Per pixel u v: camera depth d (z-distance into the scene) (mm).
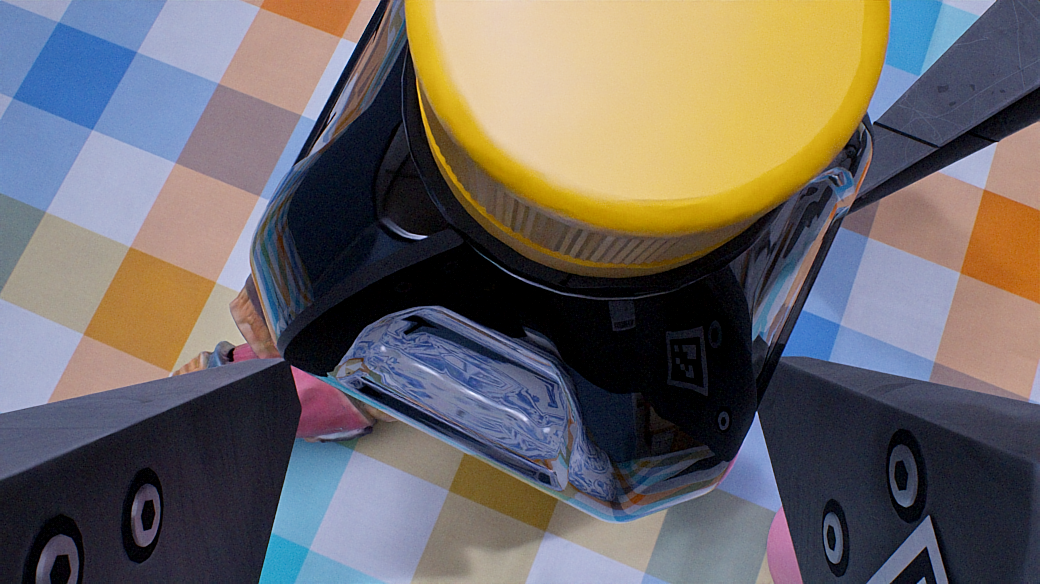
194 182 478
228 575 99
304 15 504
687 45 51
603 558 431
